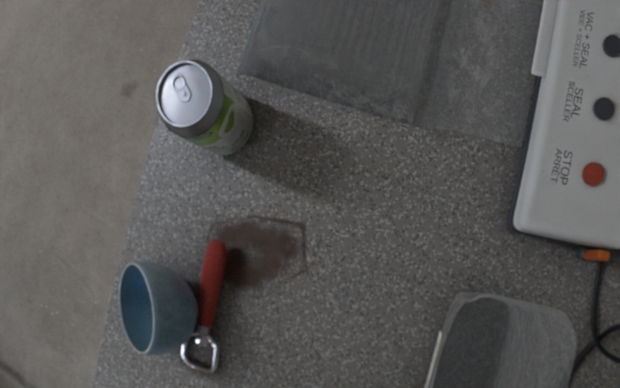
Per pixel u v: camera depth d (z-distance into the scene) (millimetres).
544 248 524
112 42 1547
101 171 1403
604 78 504
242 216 532
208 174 546
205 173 546
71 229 1334
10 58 1517
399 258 521
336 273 514
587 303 502
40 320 1218
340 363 480
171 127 452
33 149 1413
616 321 493
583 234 453
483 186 547
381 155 558
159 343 412
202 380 464
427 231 531
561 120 490
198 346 478
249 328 489
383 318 498
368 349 486
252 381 468
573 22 523
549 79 507
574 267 516
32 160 1400
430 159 557
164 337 415
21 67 1507
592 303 498
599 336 478
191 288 501
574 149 480
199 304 479
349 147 561
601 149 480
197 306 478
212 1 617
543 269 516
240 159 553
